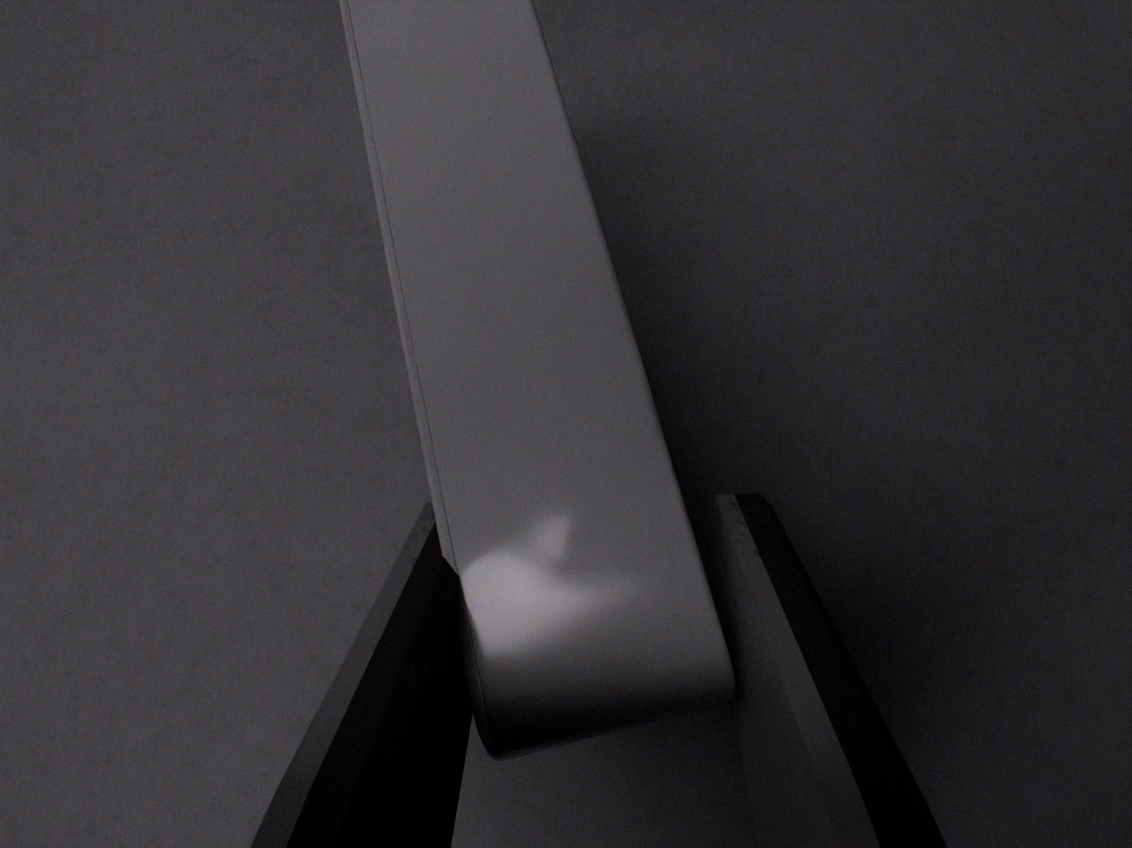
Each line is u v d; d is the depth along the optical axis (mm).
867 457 183
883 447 183
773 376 191
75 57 244
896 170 206
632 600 79
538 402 86
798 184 207
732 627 83
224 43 240
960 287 194
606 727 78
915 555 175
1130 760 158
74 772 176
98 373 207
